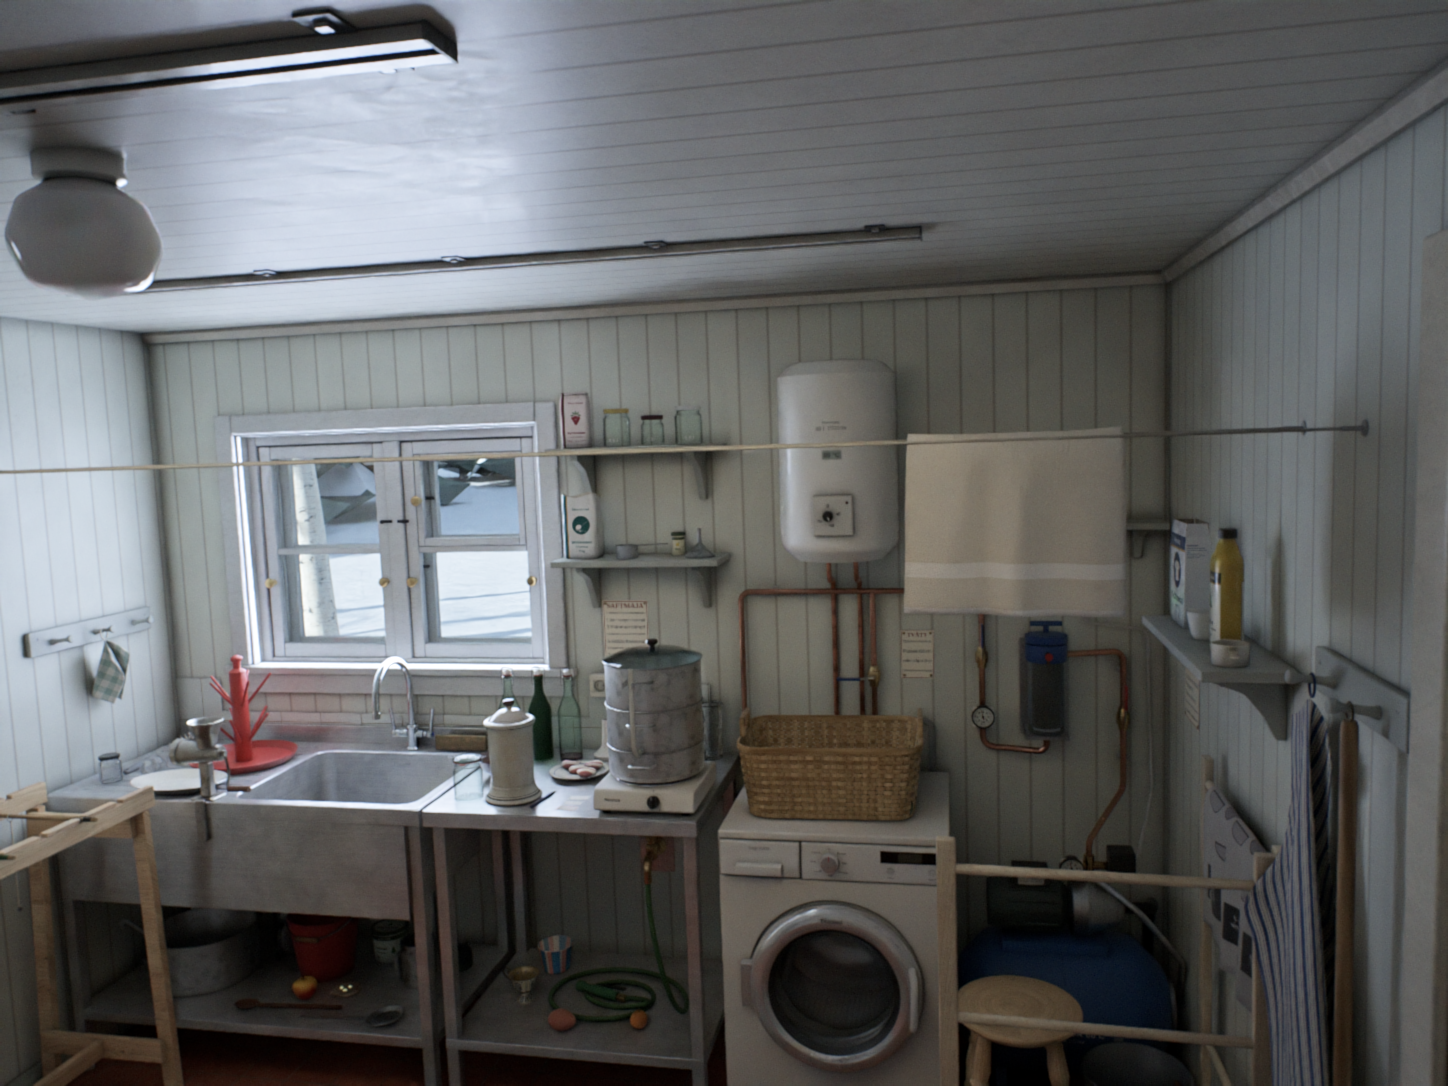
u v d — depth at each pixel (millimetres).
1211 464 2604
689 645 3443
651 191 1843
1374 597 1615
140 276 1517
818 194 1912
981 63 1252
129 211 1486
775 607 3374
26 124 1353
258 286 2625
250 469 3744
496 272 2655
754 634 3397
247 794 3238
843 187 1864
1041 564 2007
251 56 1107
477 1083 3210
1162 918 3238
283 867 3109
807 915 2789
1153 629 2453
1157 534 3128
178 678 3820
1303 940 1722
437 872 3042
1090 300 3099
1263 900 1937
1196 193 2017
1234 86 1374
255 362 3643
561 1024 3087
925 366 3209
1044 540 2004
